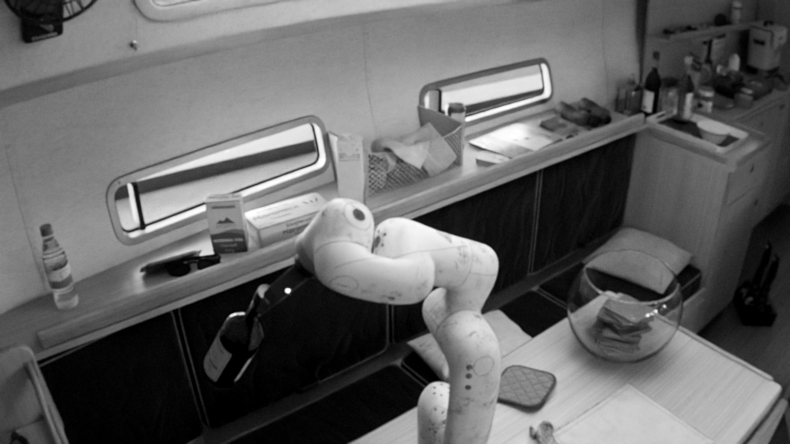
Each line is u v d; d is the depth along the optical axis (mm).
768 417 1382
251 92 1813
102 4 935
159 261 1519
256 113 1845
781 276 3185
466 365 914
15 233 1398
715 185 2350
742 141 2474
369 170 1952
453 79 2302
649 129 2534
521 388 1483
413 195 1837
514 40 2471
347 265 832
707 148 2416
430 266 900
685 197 2483
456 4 1657
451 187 1916
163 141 1658
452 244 946
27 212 1416
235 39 1277
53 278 1365
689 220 2496
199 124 1723
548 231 2380
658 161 2543
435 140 1984
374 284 853
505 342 1958
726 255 2554
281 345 1752
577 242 2548
